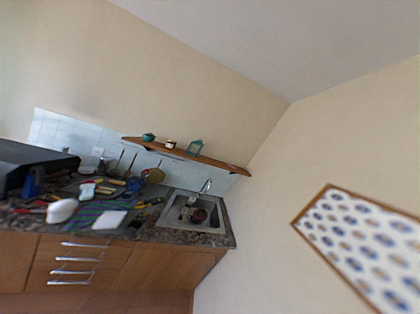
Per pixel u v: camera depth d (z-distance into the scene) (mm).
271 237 555
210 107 946
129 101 841
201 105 929
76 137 856
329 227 387
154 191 957
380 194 333
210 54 799
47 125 803
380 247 286
